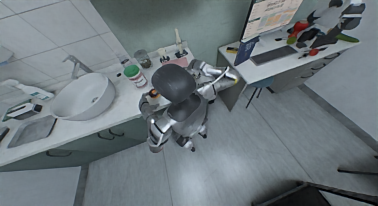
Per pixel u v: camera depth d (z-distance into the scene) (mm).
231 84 520
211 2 825
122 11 706
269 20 929
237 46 1161
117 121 713
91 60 883
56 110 685
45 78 883
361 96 1067
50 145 689
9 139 761
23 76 822
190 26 921
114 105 789
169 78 263
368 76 989
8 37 634
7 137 773
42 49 728
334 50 942
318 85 1363
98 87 880
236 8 921
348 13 691
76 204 1168
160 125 409
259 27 956
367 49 946
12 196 823
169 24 857
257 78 901
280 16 932
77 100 823
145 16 766
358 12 674
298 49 1009
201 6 826
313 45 862
